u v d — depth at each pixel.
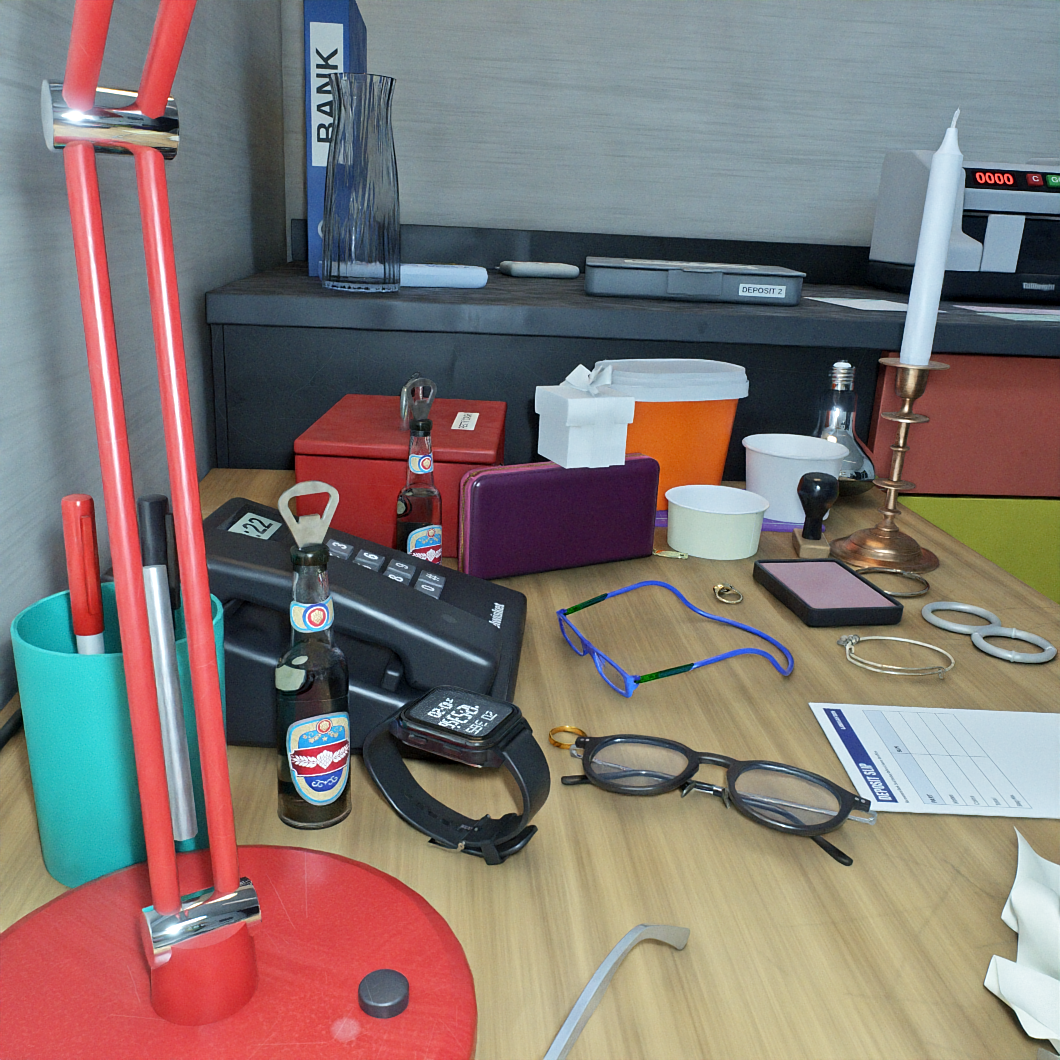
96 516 0.682
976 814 0.460
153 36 0.243
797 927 0.382
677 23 1.462
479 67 1.457
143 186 0.273
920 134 1.539
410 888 0.371
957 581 0.772
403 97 1.461
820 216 1.564
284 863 0.375
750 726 0.533
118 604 0.282
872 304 1.174
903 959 0.368
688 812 0.453
